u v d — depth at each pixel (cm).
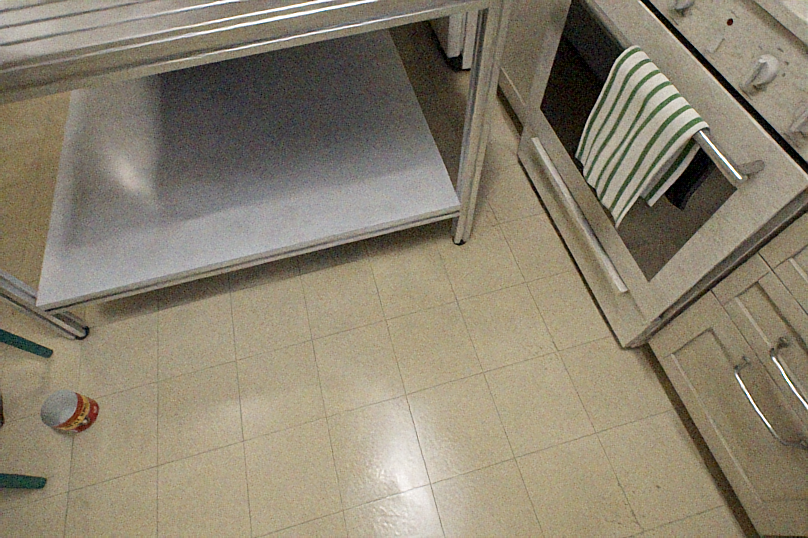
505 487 116.0
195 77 166.3
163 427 127.1
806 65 63.8
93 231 133.1
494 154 172.3
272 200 136.0
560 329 136.4
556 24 119.1
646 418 122.8
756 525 100.0
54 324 131.7
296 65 167.2
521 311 139.8
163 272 125.0
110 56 71.6
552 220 156.1
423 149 143.6
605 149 99.2
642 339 123.7
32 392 133.8
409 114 151.8
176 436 125.7
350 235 131.3
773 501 94.7
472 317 139.5
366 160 142.4
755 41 70.0
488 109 103.4
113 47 70.9
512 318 138.8
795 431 84.6
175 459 122.8
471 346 134.9
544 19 135.0
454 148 174.7
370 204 133.7
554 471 117.3
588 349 133.0
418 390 129.1
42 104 198.1
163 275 124.7
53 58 70.0
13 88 73.9
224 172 142.4
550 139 136.9
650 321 110.8
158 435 126.1
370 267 149.9
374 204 133.6
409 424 124.6
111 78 75.5
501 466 118.4
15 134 189.3
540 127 141.2
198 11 73.0
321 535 112.5
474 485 116.5
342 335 138.4
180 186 140.3
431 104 187.4
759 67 68.0
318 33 78.1
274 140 148.5
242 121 153.6
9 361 139.0
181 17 72.4
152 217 134.8
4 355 140.0
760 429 93.4
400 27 214.6
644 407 124.2
